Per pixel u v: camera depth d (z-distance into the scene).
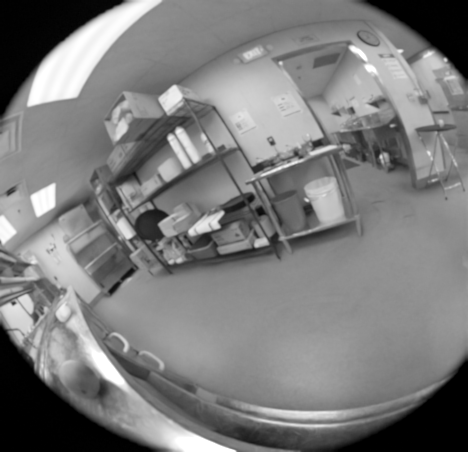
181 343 1.055
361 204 1.765
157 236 2.047
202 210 2.387
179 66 1.081
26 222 1.150
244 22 0.576
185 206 2.052
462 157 0.884
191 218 1.835
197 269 2.255
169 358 0.902
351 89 2.264
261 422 0.137
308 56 1.497
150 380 0.330
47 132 0.581
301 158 1.201
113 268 2.889
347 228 1.533
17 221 0.839
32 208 1.159
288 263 1.533
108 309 2.132
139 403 0.068
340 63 1.743
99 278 2.507
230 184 2.056
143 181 2.422
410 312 0.488
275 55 1.037
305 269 1.346
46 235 2.012
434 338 0.233
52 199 1.662
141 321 1.522
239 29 0.690
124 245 3.802
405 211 1.185
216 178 2.062
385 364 0.330
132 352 0.566
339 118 4.363
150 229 2.017
